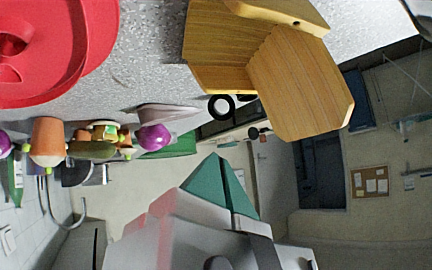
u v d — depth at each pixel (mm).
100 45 106
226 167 88
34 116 187
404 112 1461
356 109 1806
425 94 1164
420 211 1172
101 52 114
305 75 105
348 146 2186
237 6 67
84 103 201
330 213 2350
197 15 95
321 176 3725
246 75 169
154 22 102
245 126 1447
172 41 127
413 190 1316
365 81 1902
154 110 254
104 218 1360
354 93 1808
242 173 2519
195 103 282
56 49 89
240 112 2753
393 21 84
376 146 1827
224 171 86
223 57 148
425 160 1203
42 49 81
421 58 1115
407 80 1365
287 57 112
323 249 2171
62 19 67
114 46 115
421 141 1262
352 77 1804
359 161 2038
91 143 255
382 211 1667
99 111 241
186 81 203
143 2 82
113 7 76
